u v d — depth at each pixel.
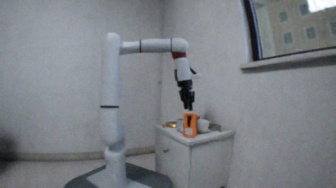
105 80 0.505
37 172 0.804
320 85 0.375
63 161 1.118
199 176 0.635
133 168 0.744
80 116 1.255
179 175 0.648
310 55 0.385
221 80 0.888
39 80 1.041
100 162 1.253
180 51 0.593
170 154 0.740
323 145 0.341
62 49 1.154
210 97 0.977
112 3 1.398
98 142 1.337
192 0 1.162
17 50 0.896
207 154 0.659
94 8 1.295
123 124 1.485
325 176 0.301
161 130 0.824
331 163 0.294
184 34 1.288
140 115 1.588
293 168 0.437
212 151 0.677
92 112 1.320
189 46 1.215
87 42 1.285
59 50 1.138
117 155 0.519
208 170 0.667
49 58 1.088
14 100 0.896
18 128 0.905
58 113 1.140
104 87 0.505
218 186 0.721
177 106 1.373
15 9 0.820
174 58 0.643
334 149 0.297
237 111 0.767
